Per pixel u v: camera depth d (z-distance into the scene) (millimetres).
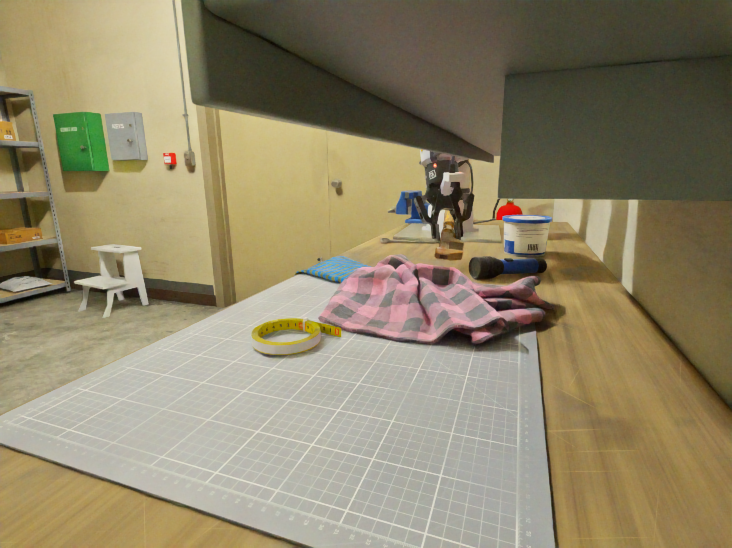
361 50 89
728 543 233
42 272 4081
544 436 325
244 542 238
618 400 378
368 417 353
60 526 250
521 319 540
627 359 459
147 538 241
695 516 251
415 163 2722
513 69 108
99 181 3577
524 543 232
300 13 68
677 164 105
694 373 426
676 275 518
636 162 107
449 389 396
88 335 2855
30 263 3974
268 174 3124
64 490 279
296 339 519
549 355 471
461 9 67
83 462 302
